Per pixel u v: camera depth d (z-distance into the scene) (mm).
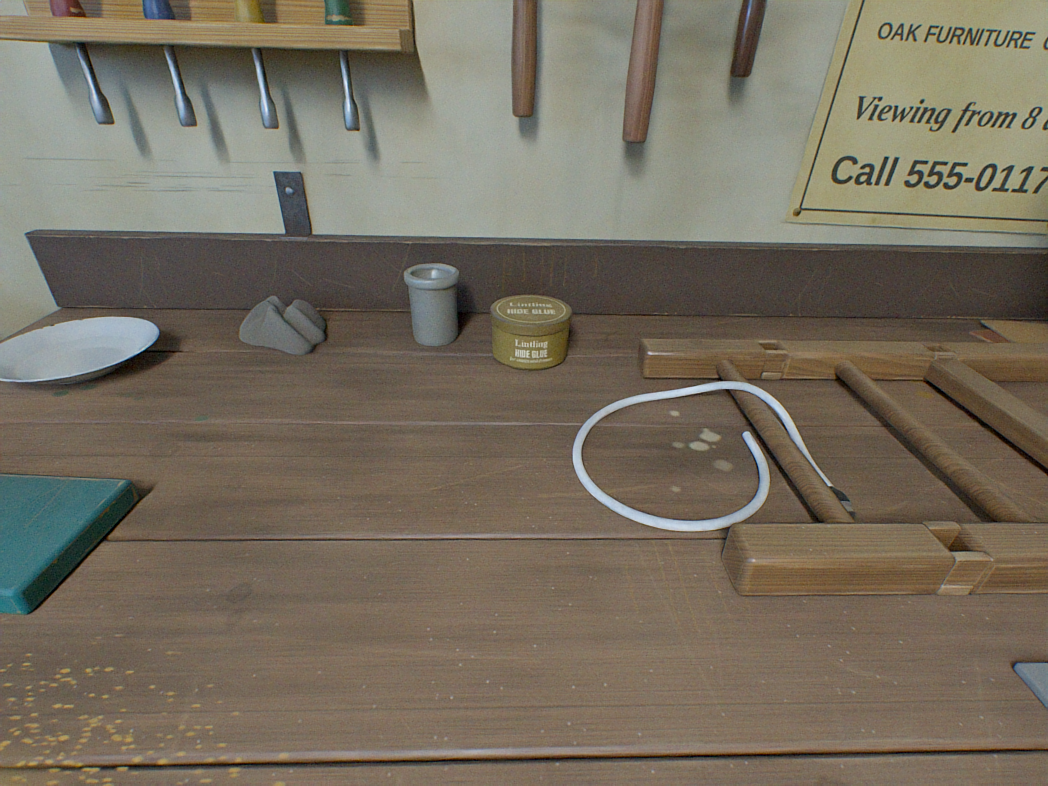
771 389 527
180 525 353
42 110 563
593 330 637
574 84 564
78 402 476
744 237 653
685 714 257
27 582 291
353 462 414
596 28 539
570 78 561
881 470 422
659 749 244
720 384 485
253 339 579
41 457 410
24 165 589
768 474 403
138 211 618
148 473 397
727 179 617
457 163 601
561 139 591
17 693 258
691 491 395
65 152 584
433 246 626
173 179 601
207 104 564
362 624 294
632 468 416
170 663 273
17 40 481
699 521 357
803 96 576
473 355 578
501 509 374
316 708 255
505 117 578
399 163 599
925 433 425
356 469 407
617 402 485
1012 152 607
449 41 541
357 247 624
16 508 336
